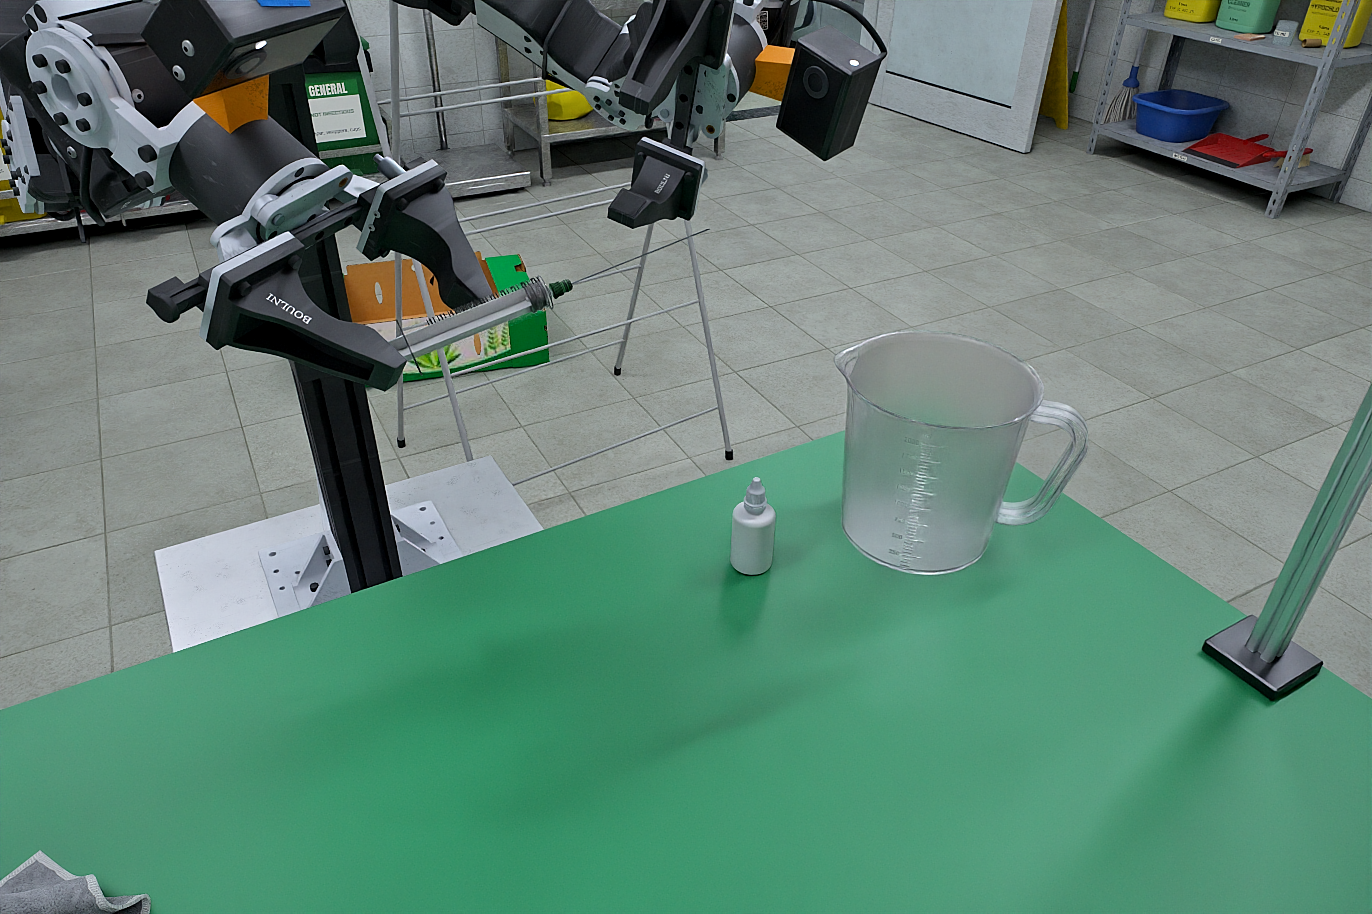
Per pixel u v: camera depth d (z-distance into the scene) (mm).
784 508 895
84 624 1758
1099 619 779
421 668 724
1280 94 3850
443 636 752
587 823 617
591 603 785
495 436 2294
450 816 620
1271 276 3151
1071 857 603
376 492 1061
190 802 626
